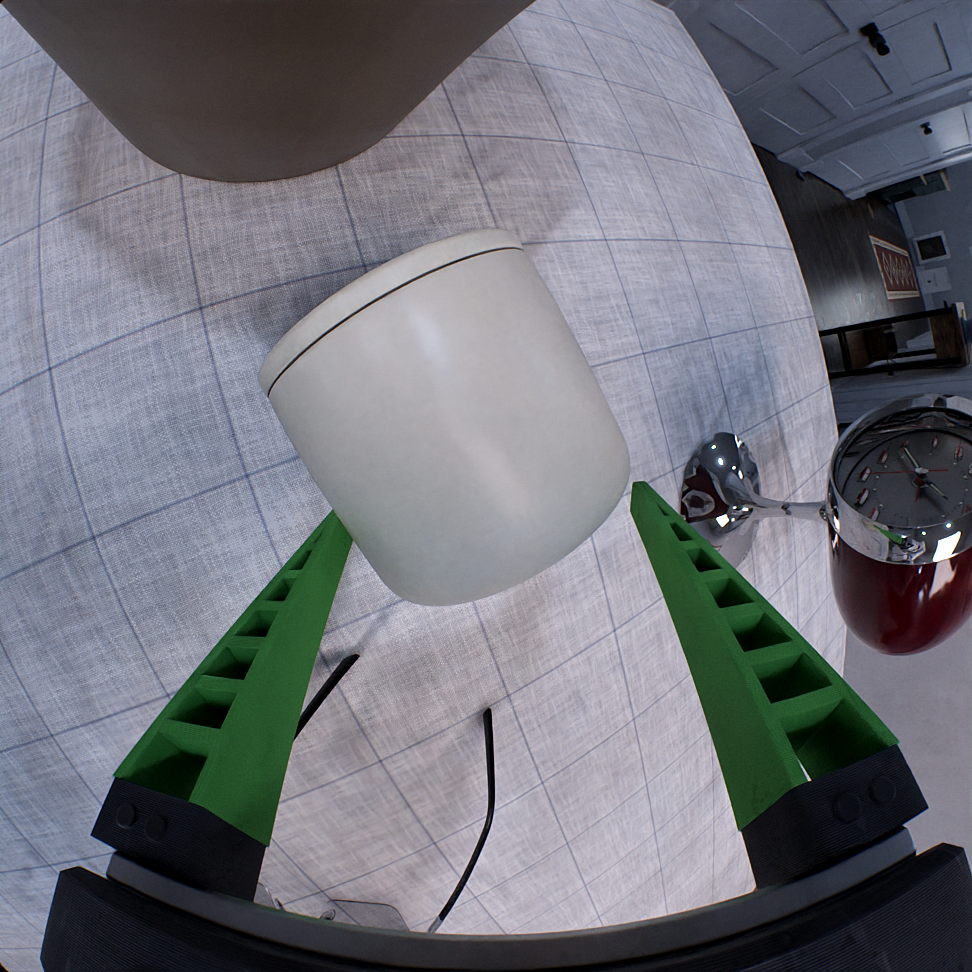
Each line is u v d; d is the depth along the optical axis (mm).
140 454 129
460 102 178
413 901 176
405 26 67
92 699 117
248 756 59
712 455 250
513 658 198
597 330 214
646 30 248
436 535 98
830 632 367
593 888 235
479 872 193
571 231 207
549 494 98
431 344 86
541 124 199
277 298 149
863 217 2561
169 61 53
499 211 189
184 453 137
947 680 438
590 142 214
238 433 146
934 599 100
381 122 126
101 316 118
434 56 89
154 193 122
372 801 168
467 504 95
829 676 54
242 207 140
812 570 332
